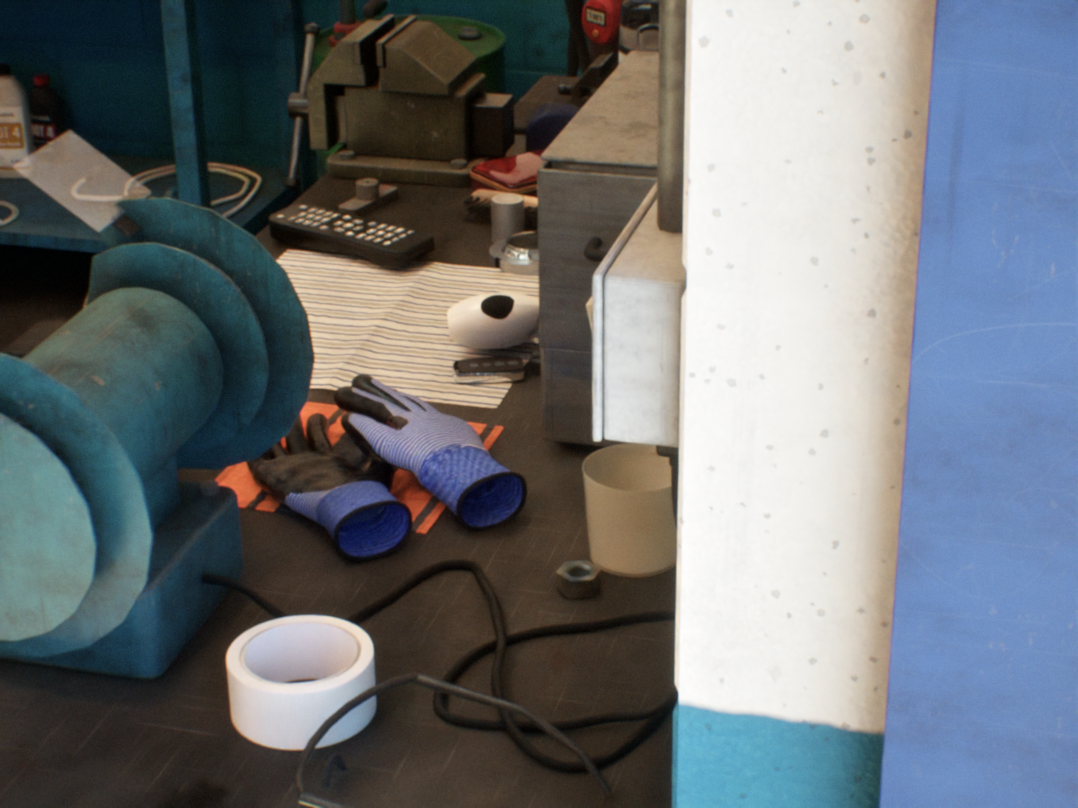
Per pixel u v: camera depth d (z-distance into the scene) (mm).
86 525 1314
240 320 1560
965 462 883
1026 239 835
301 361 1590
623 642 1510
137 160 4752
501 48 4110
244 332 1563
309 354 1585
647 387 984
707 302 939
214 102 4729
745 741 1032
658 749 1387
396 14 4522
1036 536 888
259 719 1387
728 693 1023
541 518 1684
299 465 1709
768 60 884
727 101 897
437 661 1490
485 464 1678
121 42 4733
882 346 925
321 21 4576
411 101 2428
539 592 1577
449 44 2472
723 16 882
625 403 991
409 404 1791
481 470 1666
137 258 1561
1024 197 828
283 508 1703
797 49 879
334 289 2140
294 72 4533
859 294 918
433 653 1500
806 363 938
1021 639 911
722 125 902
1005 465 878
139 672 1465
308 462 1713
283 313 1576
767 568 988
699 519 987
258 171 4671
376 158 2466
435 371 1949
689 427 968
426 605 1561
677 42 975
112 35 4728
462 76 2443
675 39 975
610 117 1768
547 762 1363
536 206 2286
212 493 1564
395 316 2064
